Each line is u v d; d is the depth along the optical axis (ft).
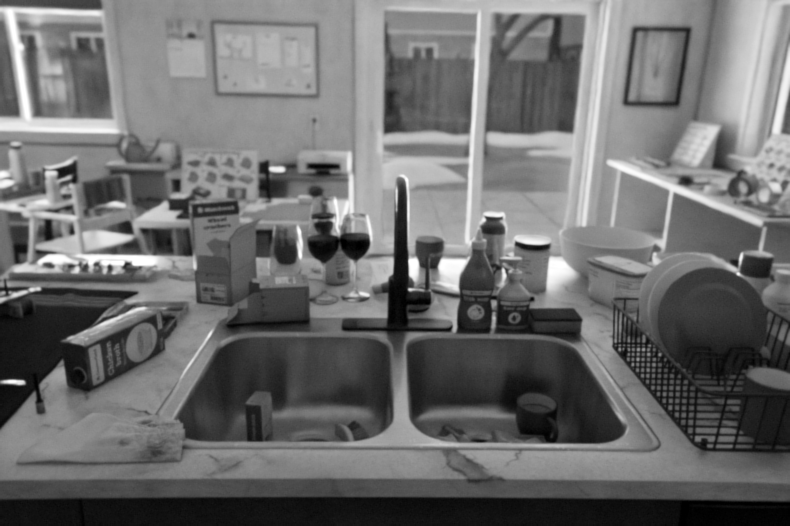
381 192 16.889
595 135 16.317
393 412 3.604
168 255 15.896
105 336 3.838
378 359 4.645
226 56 15.544
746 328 3.947
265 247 16.983
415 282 5.855
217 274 5.110
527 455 3.237
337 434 4.502
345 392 4.777
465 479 3.042
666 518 3.226
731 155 14.425
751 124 13.996
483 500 3.175
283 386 4.754
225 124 16.042
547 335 4.707
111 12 15.185
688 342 3.948
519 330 4.788
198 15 15.287
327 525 3.199
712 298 3.955
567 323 4.723
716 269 4.021
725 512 3.214
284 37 15.445
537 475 3.079
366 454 3.216
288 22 15.370
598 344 4.588
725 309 3.952
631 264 5.321
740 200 10.695
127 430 3.287
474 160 16.691
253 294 4.727
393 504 3.171
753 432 3.300
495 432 4.500
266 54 15.548
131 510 3.147
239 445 3.254
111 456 3.116
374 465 3.128
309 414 4.771
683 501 3.260
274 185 16.520
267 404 4.367
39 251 12.805
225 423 4.490
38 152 16.074
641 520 3.227
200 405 3.953
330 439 4.529
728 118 14.751
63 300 5.190
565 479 3.054
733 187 11.314
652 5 15.436
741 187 12.430
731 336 3.941
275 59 15.586
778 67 13.489
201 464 3.114
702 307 3.949
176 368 4.095
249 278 5.401
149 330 4.163
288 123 16.065
